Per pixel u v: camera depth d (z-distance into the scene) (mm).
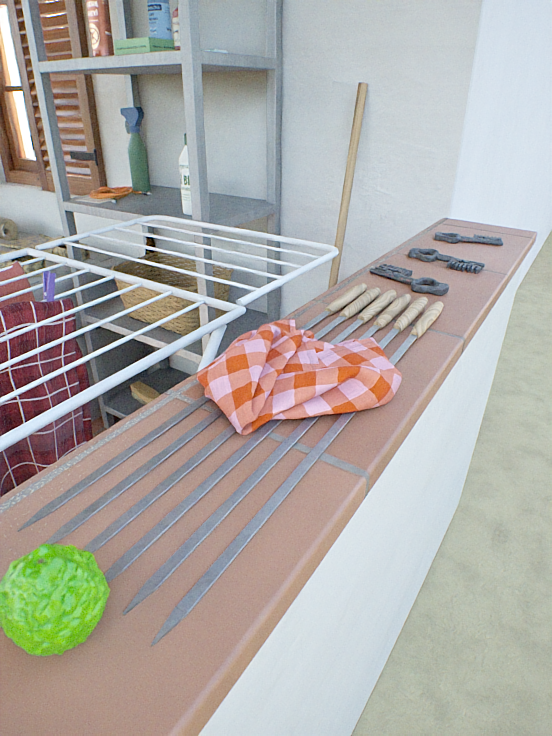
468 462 1407
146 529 340
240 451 410
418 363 553
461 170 1189
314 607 425
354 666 724
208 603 291
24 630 234
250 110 1382
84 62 1168
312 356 502
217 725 309
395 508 617
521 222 2512
